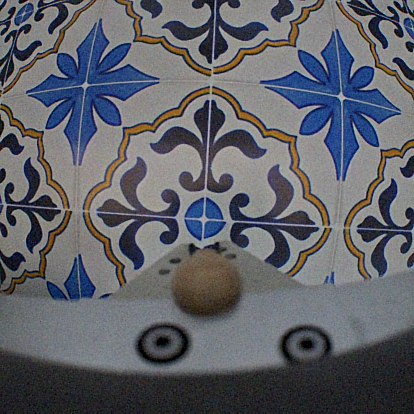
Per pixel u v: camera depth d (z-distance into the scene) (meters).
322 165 0.210
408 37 0.185
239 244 0.222
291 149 0.211
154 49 0.209
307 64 0.201
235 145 0.214
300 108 0.207
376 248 0.214
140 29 0.207
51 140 0.224
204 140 0.215
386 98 0.198
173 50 0.208
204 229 0.222
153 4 0.203
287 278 0.080
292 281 0.078
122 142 0.219
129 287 0.081
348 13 0.190
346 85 0.201
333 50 0.197
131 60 0.211
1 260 0.242
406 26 0.183
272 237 0.219
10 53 0.217
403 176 0.205
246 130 0.212
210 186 0.219
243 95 0.209
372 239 0.213
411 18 0.181
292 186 0.214
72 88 0.217
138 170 0.221
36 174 0.228
